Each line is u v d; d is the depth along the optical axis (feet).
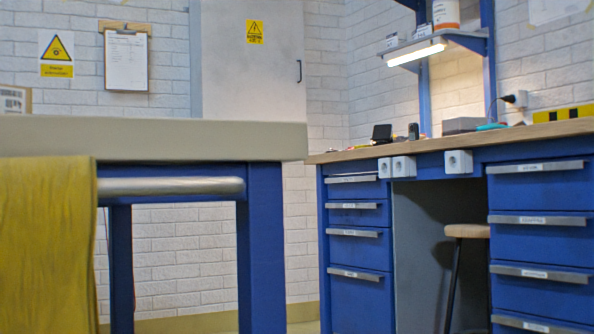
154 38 11.413
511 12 9.251
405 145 7.593
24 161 1.672
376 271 8.540
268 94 11.633
